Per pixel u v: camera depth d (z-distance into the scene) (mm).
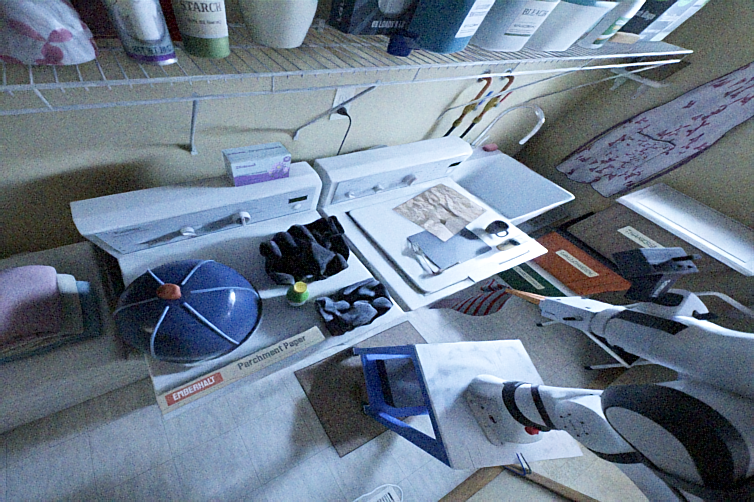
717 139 1105
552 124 1569
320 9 545
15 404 641
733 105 1043
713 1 1005
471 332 1639
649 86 1191
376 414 1106
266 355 582
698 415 249
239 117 707
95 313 676
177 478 1096
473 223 971
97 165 677
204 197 686
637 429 273
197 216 692
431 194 1047
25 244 835
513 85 1054
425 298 769
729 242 1062
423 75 821
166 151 718
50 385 597
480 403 711
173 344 466
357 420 1283
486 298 608
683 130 1167
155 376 575
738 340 265
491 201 1599
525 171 1384
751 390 249
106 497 1041
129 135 637
